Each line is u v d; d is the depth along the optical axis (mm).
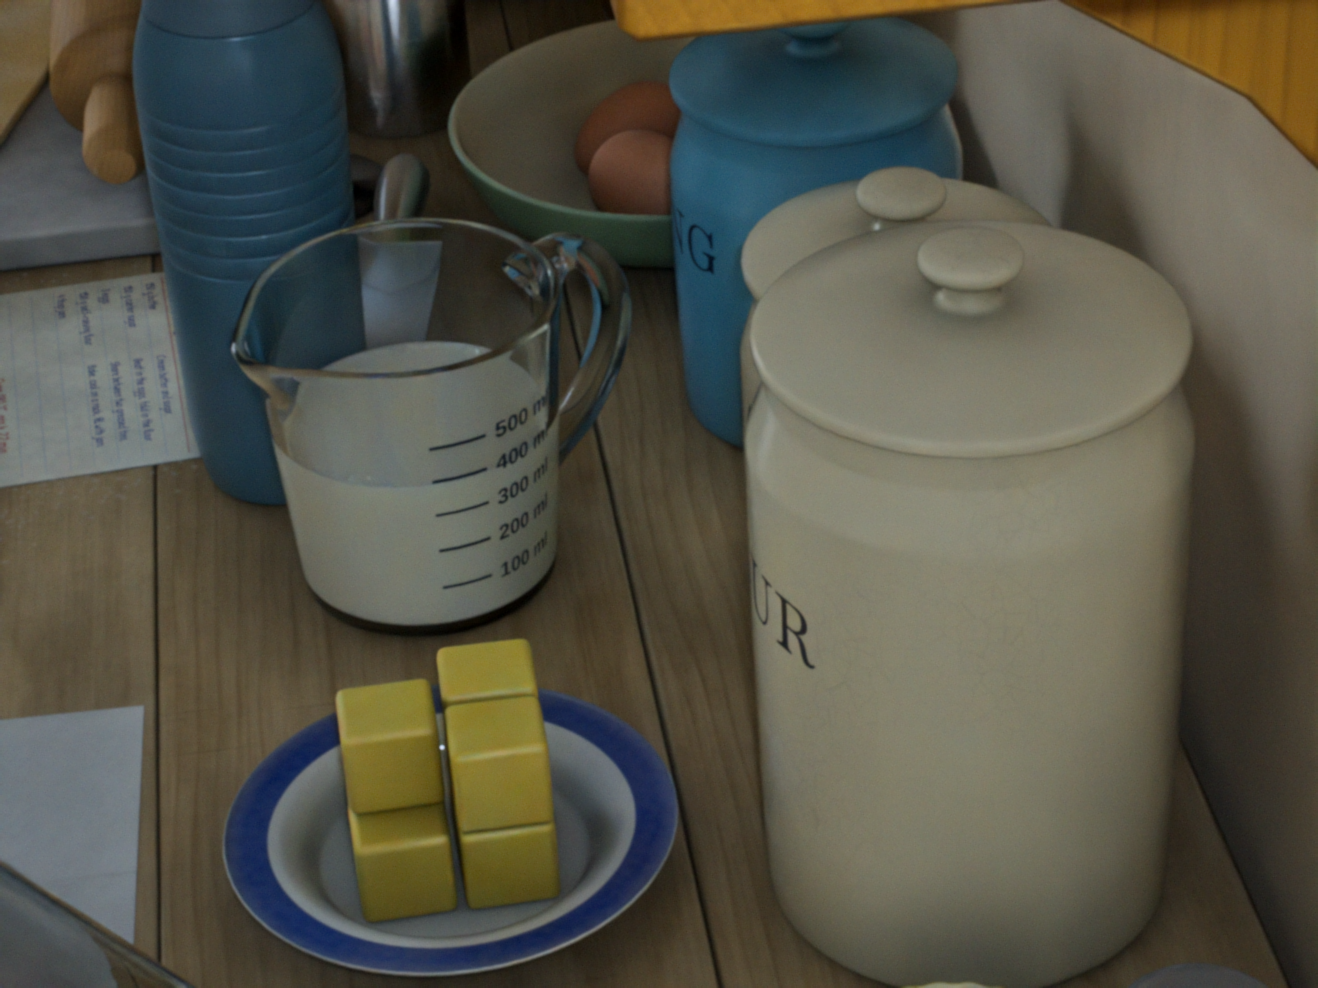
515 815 985
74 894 1029
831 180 1152
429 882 995
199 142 1116
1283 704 981
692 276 1200
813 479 891
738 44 1185
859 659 906
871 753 923
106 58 1401
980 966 959
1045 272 916
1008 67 1274
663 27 504
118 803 1066
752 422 925
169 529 1201
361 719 987
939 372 875
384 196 1354
